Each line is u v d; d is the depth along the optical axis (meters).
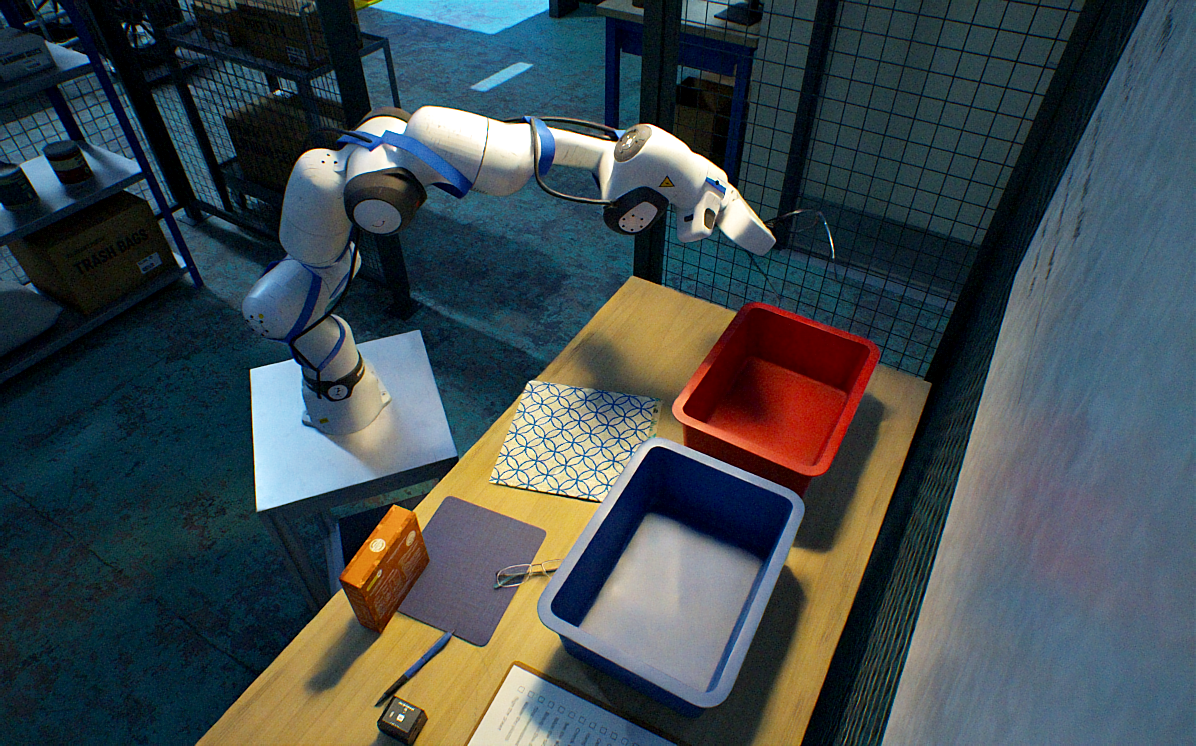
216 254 3.255
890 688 0.753
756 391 1.395
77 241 2.622
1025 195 1.481
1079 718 0.226
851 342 1.333
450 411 2.579
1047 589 0.309
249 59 2.835
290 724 0.946
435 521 1.176
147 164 2.700
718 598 1.081
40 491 2.304
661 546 1.145
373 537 1.003
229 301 3.013
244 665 1.908
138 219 2.789
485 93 4.531
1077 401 0.387
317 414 1.481
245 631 1.976
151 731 1.785
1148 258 0.361
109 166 2.716
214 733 0.936
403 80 4.668
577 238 3.373
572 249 3.308
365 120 1.115
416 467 1.439
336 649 1.020
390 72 3.028
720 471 1.111
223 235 3.366
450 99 4.463
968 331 1.694
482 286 3.103
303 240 1.155
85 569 2.105
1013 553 0.393
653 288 1.631
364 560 0.977
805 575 1.115
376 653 1.017
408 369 1.638
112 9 2.804
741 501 1.123
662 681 0.874
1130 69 0.690
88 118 4.236
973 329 1.649
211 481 2.342
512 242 3.344
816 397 1.385
